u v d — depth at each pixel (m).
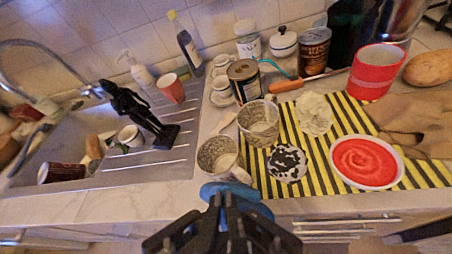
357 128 0.366
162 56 0.741
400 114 0.329
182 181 0.420
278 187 0.343
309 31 0.441
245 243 0.123
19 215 0.520
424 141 0.280
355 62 0.364
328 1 0.576
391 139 0.331
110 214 0.425
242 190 0.224
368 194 0.294
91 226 0.737
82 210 0.459
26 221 0.497
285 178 0.325
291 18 0.618
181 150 0.477
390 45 0.355
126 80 0.830
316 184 0.326
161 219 0.379
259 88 0.431
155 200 0.411
